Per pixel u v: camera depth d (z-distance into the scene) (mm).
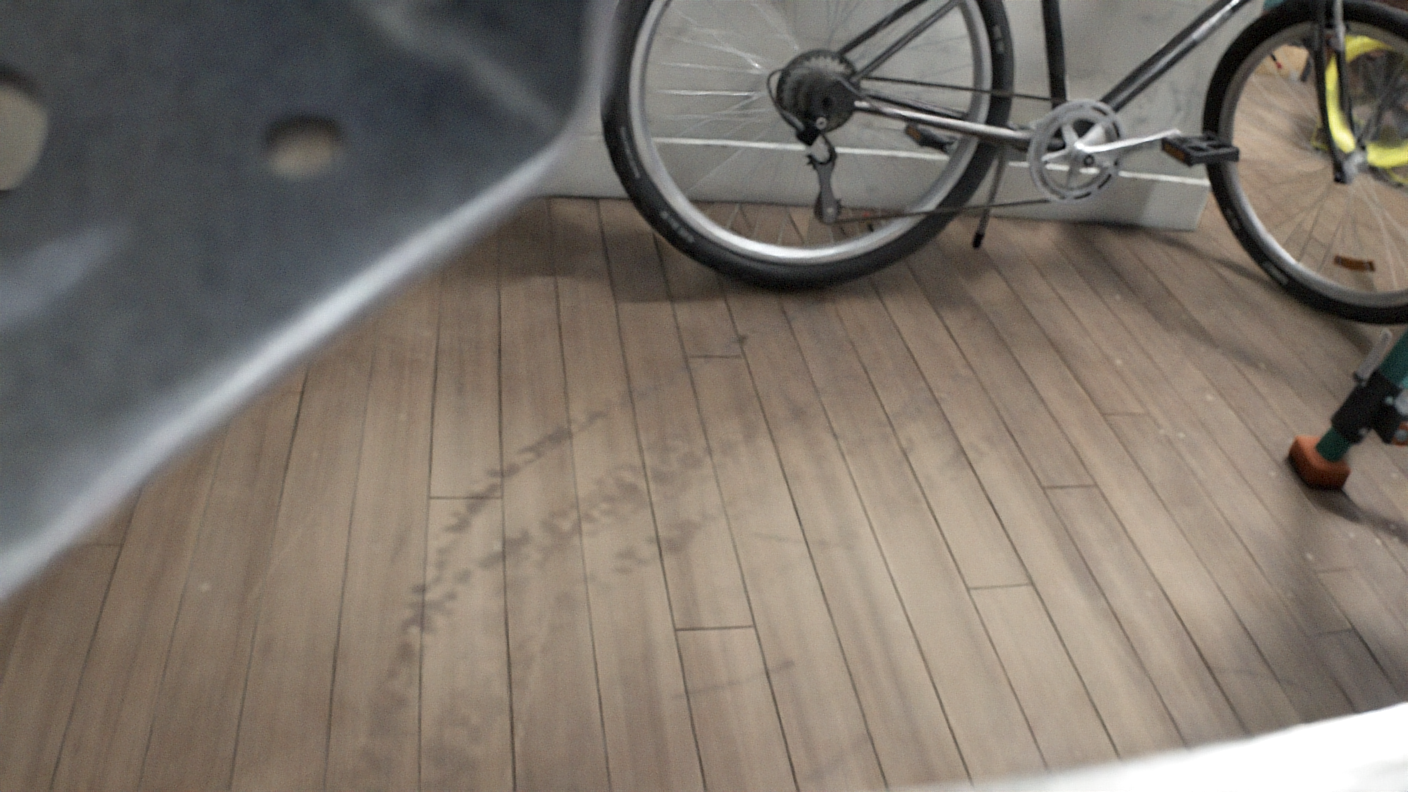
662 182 1641
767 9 1803
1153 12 1902
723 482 1348
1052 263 1976
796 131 1564
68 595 1045
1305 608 1265
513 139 65
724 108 1902
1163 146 1615
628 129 1590
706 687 1079
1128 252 2069
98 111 62
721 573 1217
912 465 1421
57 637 997
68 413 51
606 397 1463
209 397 53
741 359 1578
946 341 1692
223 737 942
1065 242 2062
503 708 1025
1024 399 1583
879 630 1171
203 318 55
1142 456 1500
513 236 1800
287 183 61
